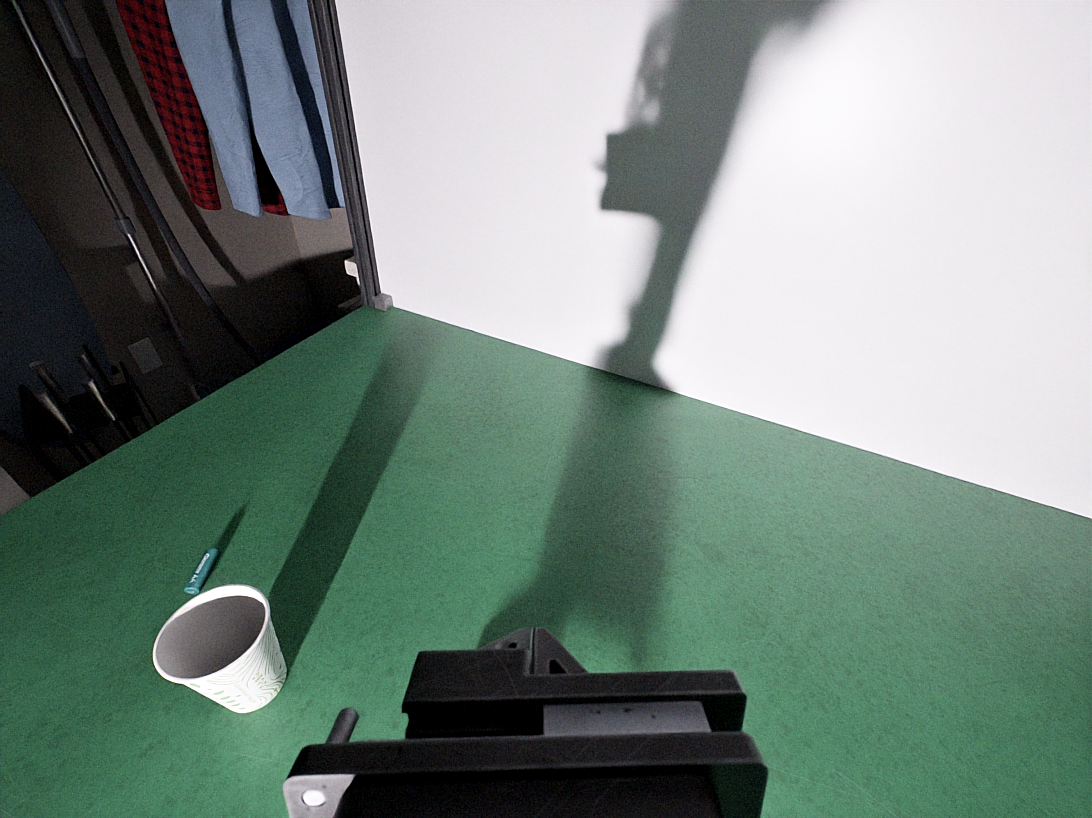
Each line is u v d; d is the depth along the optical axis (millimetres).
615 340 869
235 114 1147
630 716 115
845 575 607
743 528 650
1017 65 496
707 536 633
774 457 769
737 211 671
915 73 527
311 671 462
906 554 642
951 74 517
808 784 430
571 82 658
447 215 853
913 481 757
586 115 674
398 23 700
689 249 726
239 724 424
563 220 776
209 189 1321
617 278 798
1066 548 678
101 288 1463
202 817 376
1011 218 566
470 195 814
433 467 682
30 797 376
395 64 736
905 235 614
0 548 529
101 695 432
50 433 1064
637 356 871
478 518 620
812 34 540
